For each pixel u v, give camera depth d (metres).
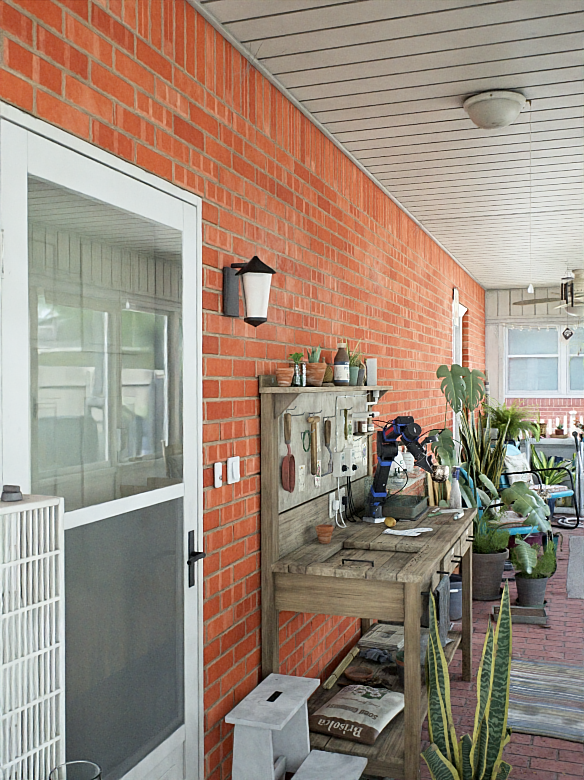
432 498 6.217
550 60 2.897
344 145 3.927
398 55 2.849
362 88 3.167
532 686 4.063
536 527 6.295
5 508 1.254
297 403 3.245
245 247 2.841
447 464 5.499
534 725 3.594
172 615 2.343
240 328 2.797
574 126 3.646
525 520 5.931
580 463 9.250
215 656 2.602
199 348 2.496
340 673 3.591
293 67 2.954
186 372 2.420
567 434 9.615
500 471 7.386
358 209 4.310
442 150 4.031
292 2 2.449
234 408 2.749
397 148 3.980
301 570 2.890
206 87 2.548
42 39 1.767
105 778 2.011
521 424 9.291
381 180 4.608
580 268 8.203
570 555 7.121
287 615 3.243
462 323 8.592
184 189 2.414
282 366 3.193
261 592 2.963
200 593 2.501
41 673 1.324
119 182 2.071
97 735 1.978
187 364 2.426
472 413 7.512
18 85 1.691
